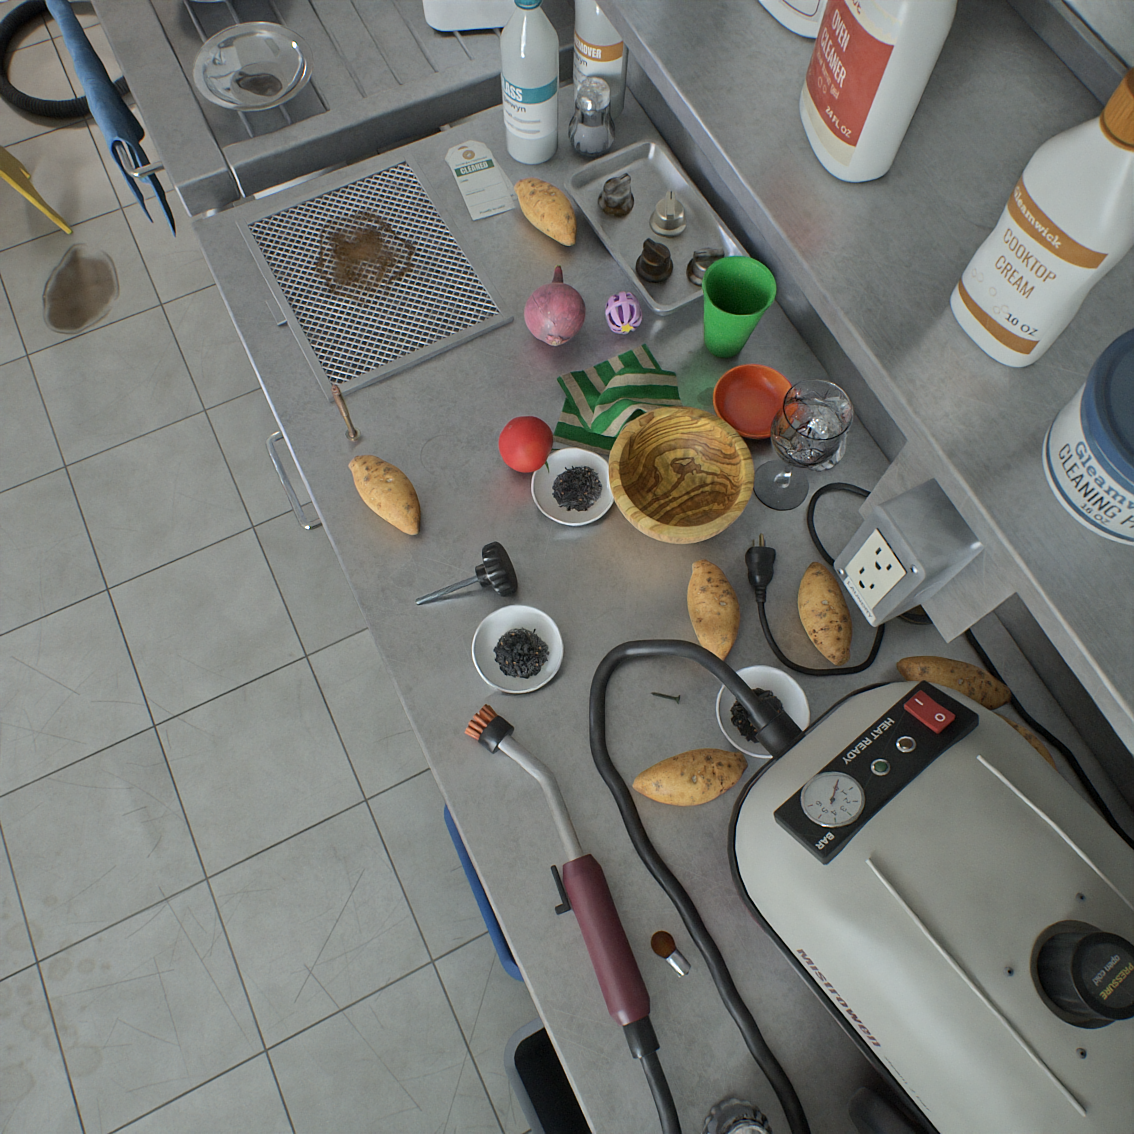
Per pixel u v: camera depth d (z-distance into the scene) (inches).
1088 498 20.46
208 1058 64.73
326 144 48.93
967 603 24.53
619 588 39.90
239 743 72.72
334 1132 63.22
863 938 26.64
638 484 40.51
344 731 73.18
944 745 28.25
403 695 38.07
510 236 46.67
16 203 91.69
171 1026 65.43
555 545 40.59
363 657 75.39
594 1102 32.84
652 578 40.09
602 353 44.22
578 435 42.53
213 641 75.69
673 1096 32.95
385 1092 64.13
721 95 25.85
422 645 38.85
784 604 39.74
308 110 49.73
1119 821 36.64
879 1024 27.26
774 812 28.51
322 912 68.30
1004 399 22.40
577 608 39.54
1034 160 18.97
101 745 72.50
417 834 70.41
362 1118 63.54
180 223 91.08
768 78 26.11
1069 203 18.49
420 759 72.47
